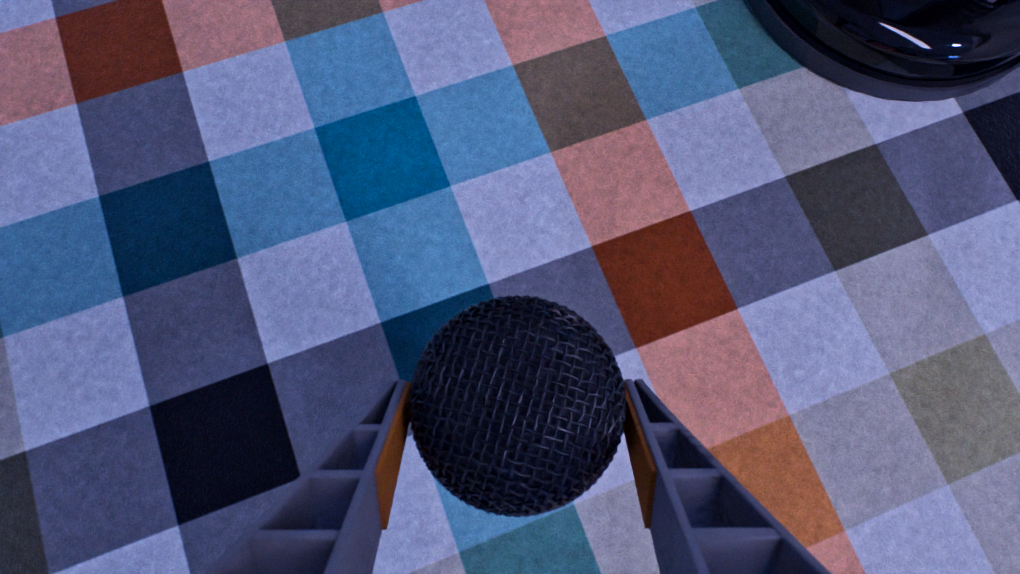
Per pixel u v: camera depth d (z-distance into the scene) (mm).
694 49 339
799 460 285
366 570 99
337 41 332
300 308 295
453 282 301
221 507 271
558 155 320
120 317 291
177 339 289
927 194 321
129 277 296
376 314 295
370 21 336
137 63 324
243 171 311
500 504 112
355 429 117
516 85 329
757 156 324
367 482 101
